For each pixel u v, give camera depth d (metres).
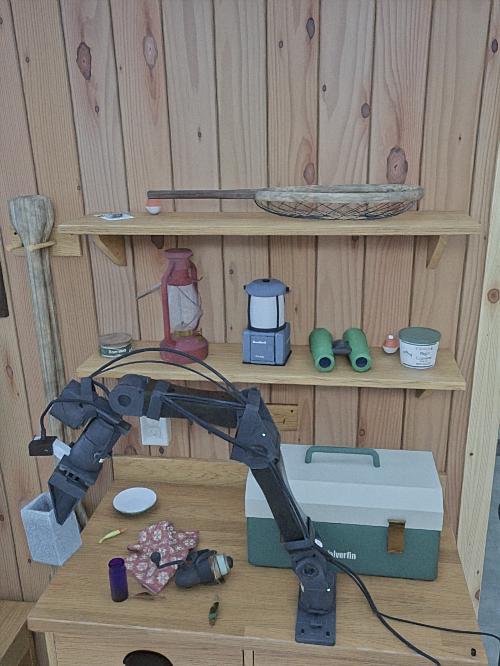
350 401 1.523
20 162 1.440
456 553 1.364
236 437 1.159
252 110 1.329
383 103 1.289
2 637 1.739
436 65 1.252
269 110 1.324
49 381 1.512
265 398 1.553
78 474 1.095
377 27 1.245
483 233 1.347
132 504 1.549
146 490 1.582
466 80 1.254
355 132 1.315
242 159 1.366
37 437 1.141
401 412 1.513
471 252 1.363
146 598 1.248
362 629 1.169
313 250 1.411
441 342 1.441
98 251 1.485
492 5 1.208
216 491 1.608
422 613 1.203
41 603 1.252
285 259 1.427
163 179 1.405
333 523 1.271
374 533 1.264
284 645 1.149
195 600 1.247
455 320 1.419
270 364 1.362
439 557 1.353
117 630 1.195
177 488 1.626
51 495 1.098
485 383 1.442
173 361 1.380
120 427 1.115
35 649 1.953
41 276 1.435
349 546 1.283
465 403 1.482
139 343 1.522
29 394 1.647
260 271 1.445
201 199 1.408
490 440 1.488
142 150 1.391
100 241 1.322
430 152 1.307
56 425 1.552
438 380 1.267
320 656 1.146
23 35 1.346
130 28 1.310
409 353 1.321
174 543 1.410
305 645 1.142
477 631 1.161
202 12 1.280
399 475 1.298
